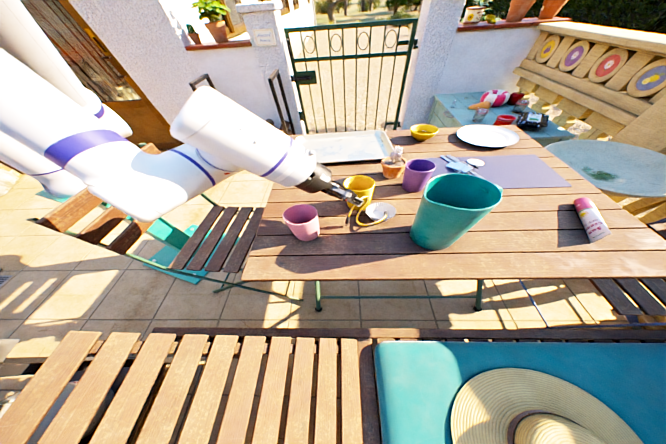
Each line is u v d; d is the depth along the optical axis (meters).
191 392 0.892
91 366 0.466
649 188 0.765
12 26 0.425
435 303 1.082
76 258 1.414
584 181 0.643
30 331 1.103
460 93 1.724
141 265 1.345
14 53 0.459
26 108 0.271
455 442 0.525
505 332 0.728
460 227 0.399
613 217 0.544
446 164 0.739
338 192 0.438
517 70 1.586
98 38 1.530
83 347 0.478
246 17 1.389
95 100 0.665
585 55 1.174
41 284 1.292
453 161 0.742
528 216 0.562
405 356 0.660
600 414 0.537
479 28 1.423
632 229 0.516
